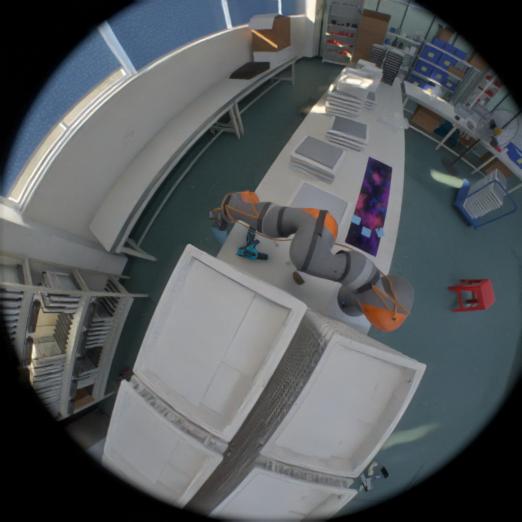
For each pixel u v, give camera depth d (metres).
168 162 1.361
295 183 1.138
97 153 1.041
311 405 0.257
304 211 0.541
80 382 0.834
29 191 0.563
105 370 1.135
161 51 0.919
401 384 0.253
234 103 1.750
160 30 0.733
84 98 0.630
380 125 1.324
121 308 1.328
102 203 1.292
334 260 0.485
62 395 0.583
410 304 0.456
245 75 1.764
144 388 0.231
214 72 1.719
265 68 1.849
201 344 0.283
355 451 0.210
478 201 1.305
